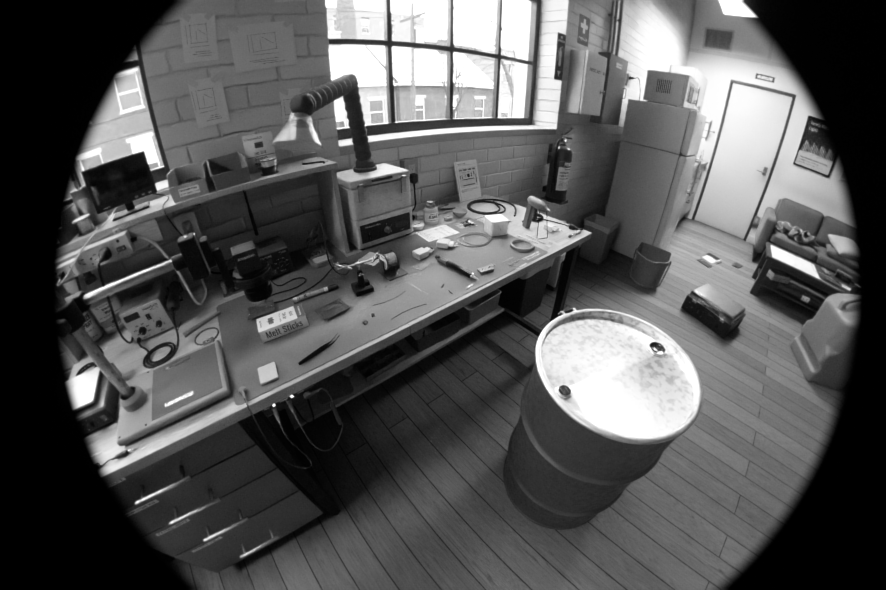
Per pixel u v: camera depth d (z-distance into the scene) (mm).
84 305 368
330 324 757
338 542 913
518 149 1748
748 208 3281
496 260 1046
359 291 855
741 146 3063
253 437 625
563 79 1720
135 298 643
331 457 1206
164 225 774
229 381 583
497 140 1605
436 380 1601
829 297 1394
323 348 677
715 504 952
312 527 946
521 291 1867
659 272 2273
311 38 817
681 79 1817
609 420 623
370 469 1176
